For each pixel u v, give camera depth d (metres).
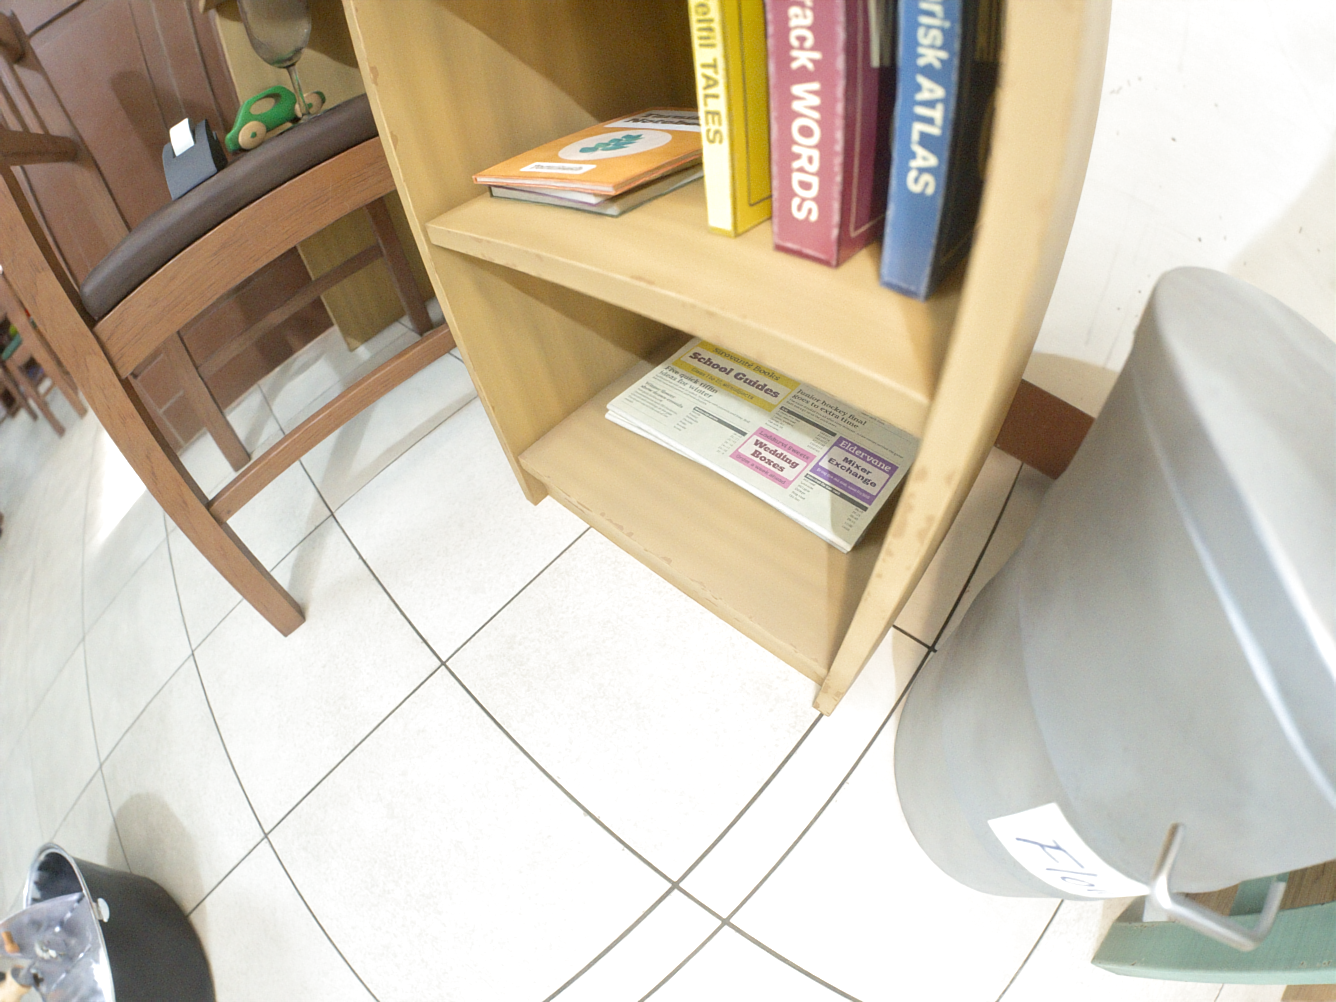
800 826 0.368
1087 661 0.155
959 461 0.170
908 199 0.177
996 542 0.510
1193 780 0.095
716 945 0.309
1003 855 0.223
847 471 0.450
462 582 0.540
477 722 0.443
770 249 0.243
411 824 0.379
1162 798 0.109
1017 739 0.202
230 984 0.228
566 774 0.411
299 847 0.353
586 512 0.498
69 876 0.181
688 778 0.403
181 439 0.744
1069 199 0.157
